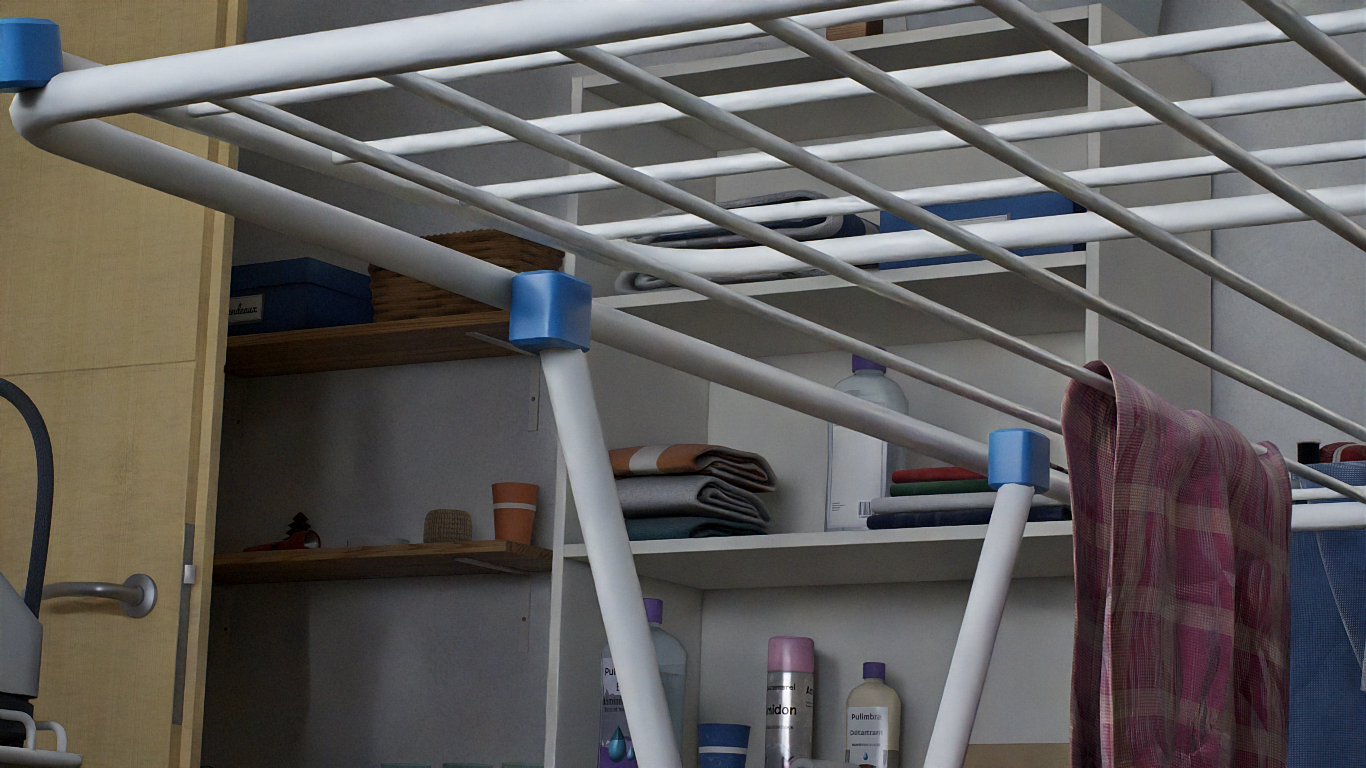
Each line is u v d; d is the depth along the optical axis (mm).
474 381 4766
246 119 1070
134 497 3612
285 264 4742
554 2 880
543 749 4579
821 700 4320
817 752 4309
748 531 4239
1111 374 1414
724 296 1259
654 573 4283
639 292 4188
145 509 3601
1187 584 1466
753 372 1403
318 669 4825
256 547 4763
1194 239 4088
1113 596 1404
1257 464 1548
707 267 1298
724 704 4401
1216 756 1452
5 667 2201
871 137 4441
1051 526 3774
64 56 992
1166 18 4258
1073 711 1401
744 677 4391
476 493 4726
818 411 1463
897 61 4086
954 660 1489
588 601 4189
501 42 889
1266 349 4094
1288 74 4148
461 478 4746
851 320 4195
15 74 967
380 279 4665
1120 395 1412
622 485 4169
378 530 4812
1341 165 4085
